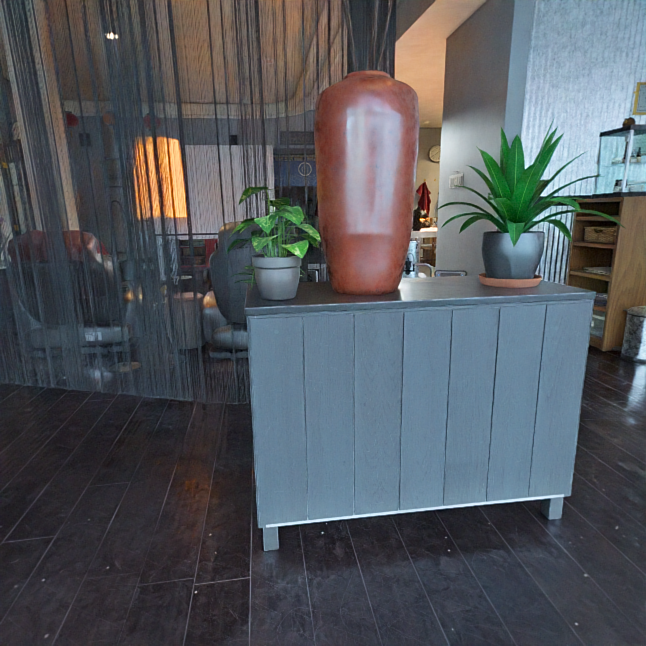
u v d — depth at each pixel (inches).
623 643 41.53
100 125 86.95
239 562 51.44
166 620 44.43
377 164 46.38
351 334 47.78
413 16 158.79
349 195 47.59
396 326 48.27
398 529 56.23
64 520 59.40
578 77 136.36
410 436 51.54
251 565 50.97
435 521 57.57
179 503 62.18
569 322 50.98
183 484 66.54
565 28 132.73
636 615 44.31
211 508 60.95
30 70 88.52
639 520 57.48
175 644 41.98
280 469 50.24
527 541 53.98
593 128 139.87
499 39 136.81
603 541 53.92
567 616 44.18
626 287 121.96
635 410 88.39
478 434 52.71
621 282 121.41
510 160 52.08
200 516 59.40
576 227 134.14
